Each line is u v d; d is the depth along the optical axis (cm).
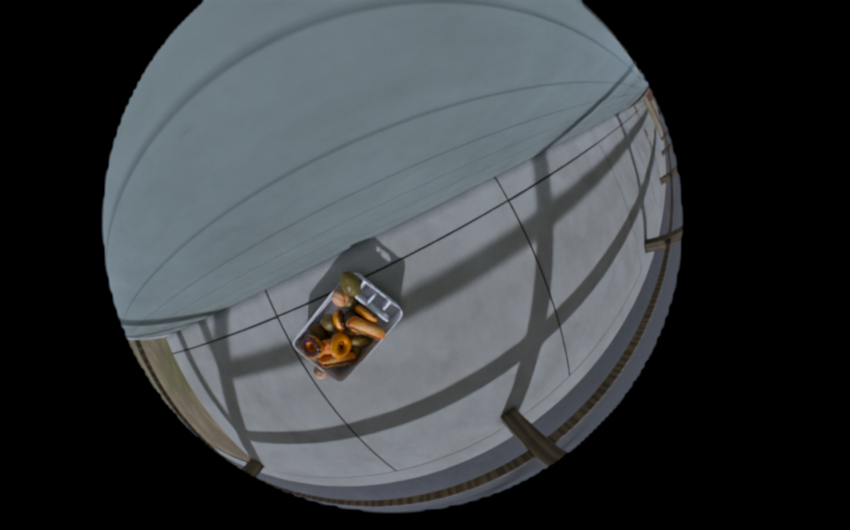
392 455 71.5
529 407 77.6
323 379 82.5
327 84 13.6
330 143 21.1
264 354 83.4
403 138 27.4
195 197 15.2
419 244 96.3
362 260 94.4
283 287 90.8
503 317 90.1
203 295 44.8
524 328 88.8
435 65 16.2
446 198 92.6
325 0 6.9
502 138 46.7
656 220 105.4
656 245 79.2
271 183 21.7
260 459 58.6
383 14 9.4
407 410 79.8
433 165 43.4
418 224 98.0
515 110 33.2
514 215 99.9
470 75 19.3
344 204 40.2
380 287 92.3
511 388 81.6
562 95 33.3
